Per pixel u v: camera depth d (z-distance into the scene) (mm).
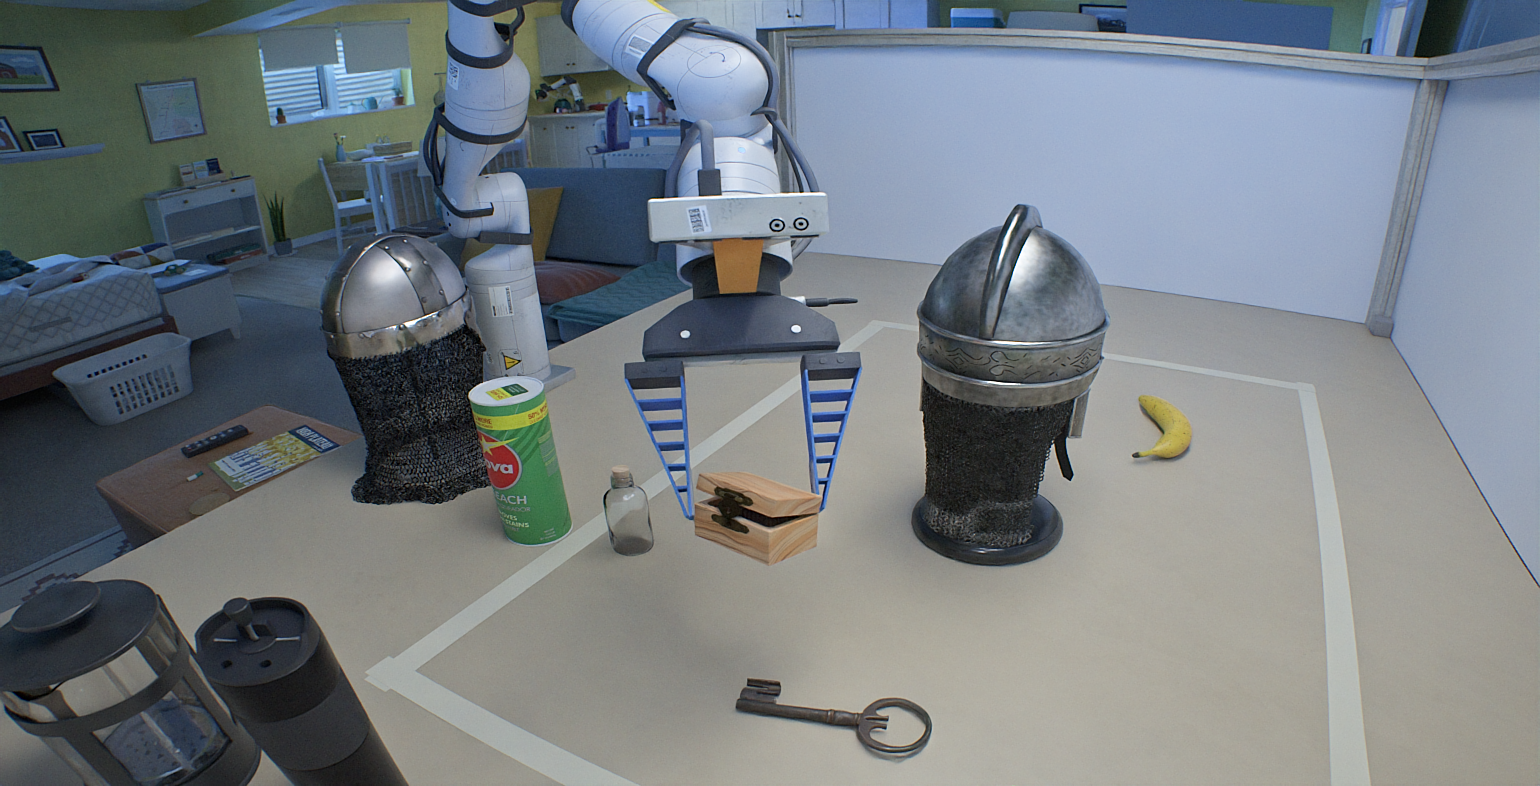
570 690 560
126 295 2986
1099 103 1398
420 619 635
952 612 638
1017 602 645
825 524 774
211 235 5131
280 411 1893
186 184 5008
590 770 484
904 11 5924
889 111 1606
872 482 848
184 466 1595
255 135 5461
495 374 1076
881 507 800
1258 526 724
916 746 490
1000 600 650
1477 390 810
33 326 2658
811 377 516
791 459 902
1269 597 617
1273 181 1303
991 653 587
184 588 656
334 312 734
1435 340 996
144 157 4731
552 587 683
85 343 2869
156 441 2583
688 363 505
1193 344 1224
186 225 5147
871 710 527
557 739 511
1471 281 881
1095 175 1470
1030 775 467
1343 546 675
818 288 1556
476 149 841
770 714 537
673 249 2842
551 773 480
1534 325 691
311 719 364
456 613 645
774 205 405
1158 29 3163
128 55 4421
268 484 857
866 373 1137
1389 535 683
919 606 648
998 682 556
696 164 524
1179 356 1174
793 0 6301
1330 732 462
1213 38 3063
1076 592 652
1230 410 983
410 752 490
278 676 344
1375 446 864
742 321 501
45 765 449
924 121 1582
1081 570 682
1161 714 506
